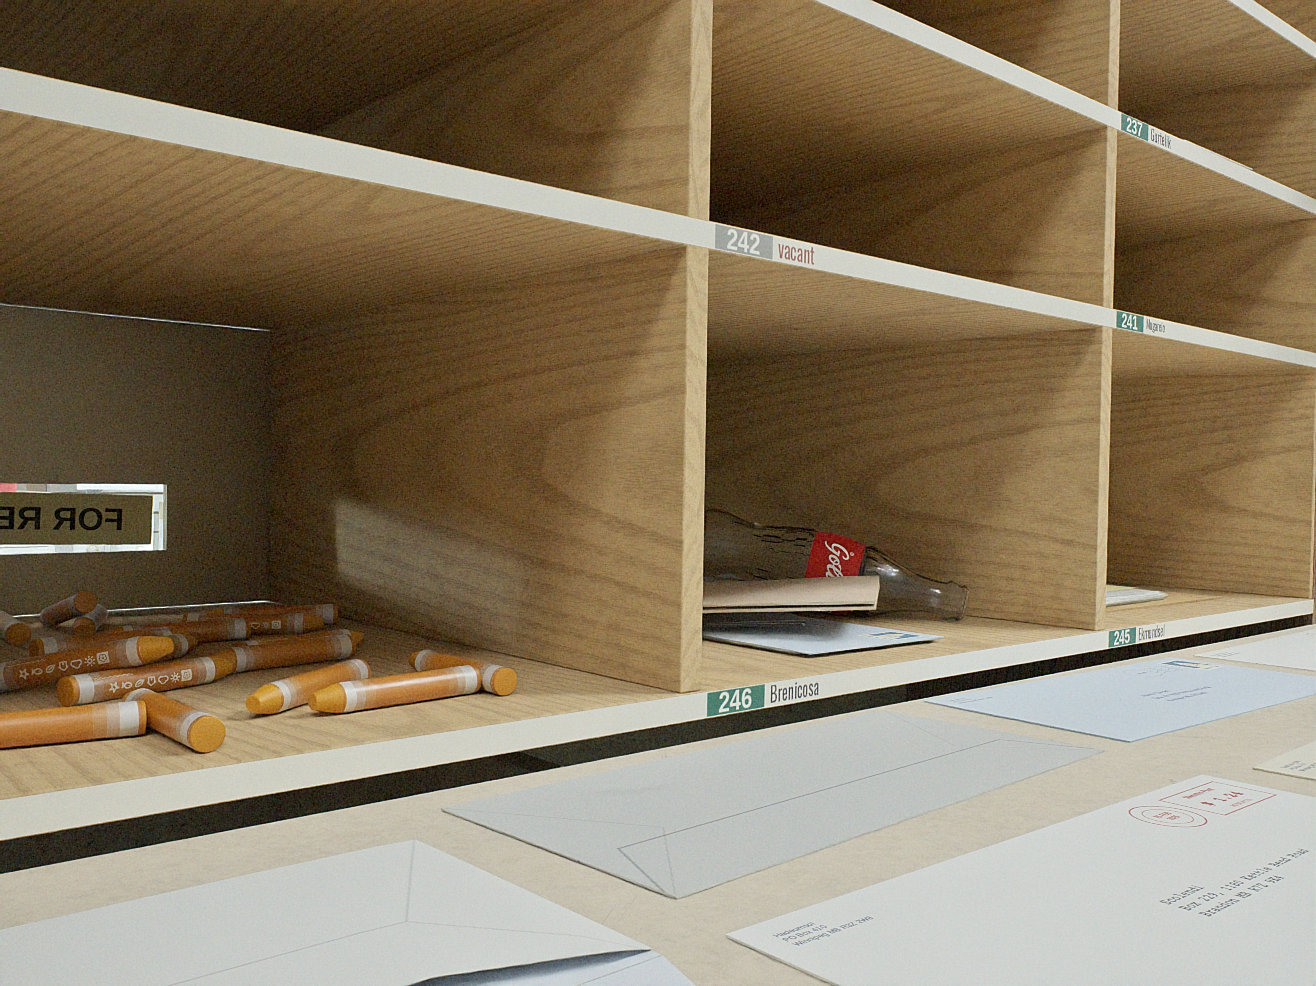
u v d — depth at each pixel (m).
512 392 0.554
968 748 0.463
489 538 0.569
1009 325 0.682
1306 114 0.905
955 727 0.502
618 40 0.494
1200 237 0.966
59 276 0.561
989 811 0.378
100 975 0.234
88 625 0.584
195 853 0.324
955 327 0.694
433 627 0.609
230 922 0.263
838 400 0.830
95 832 0.681
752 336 0.755
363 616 0.667
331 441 0.697
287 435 0.743
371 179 0.371
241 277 0.556
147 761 0.345
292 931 0.258
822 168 0.780
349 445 0.679
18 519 0.663
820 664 0.546
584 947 0.254
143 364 0.705
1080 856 0.332
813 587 0.675
